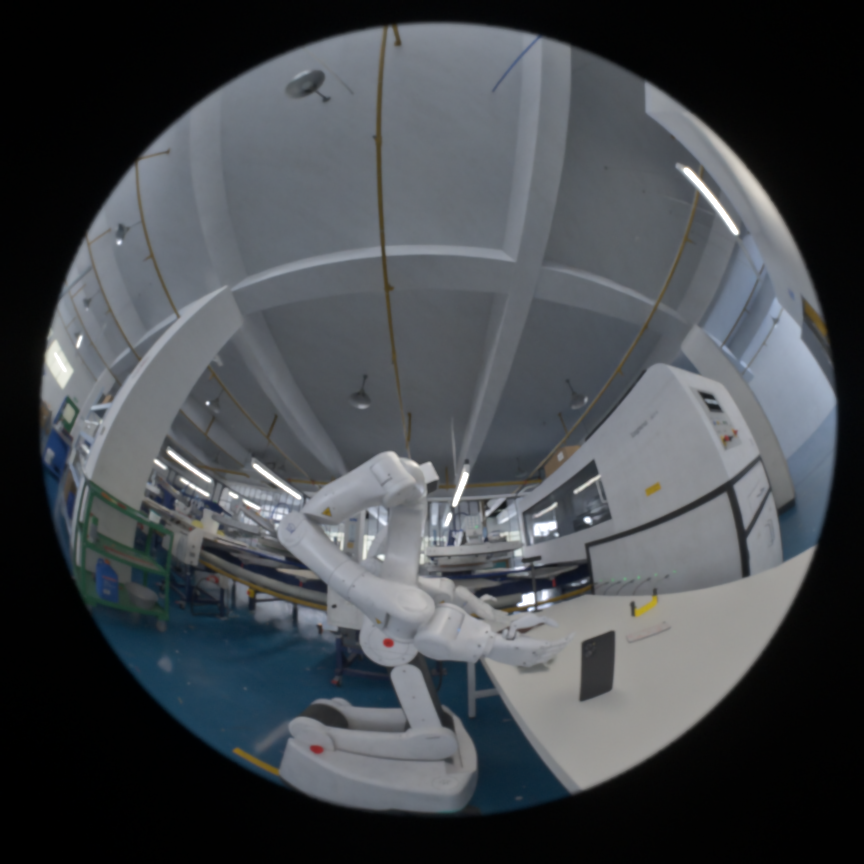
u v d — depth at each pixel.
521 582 2.023
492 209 1.806
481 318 3.094
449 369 3.921
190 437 5.630
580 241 1.968
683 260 1.578
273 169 0.981
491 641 0.249
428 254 1.864
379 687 0.798
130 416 0.631
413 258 1.892
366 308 2.879
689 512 0.607
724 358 1.482
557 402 4.729
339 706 0.279
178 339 1.127
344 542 6.915
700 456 0.589
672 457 0.781
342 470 6.518
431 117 0.829
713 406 0.643
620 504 1.165
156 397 0.940
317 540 0.381
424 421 5.178
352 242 2.075
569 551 1.677
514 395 4.520
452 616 0.296
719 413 0.625
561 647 0.224
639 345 3.244
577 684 0.188
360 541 7.188
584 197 1.446
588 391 4.417
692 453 0.644
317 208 1.614
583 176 1.207
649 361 3.429
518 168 1.251
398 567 0.532
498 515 14.524
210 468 6.402
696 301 1.849
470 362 3.798
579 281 1.989
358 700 0.591
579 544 1.552
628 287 2.298
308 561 0.349
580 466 1.699
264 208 1.378
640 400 1.043
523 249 1.777
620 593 0.929
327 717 0.199
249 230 1.540
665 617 0.262
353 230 1.948
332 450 5.832
